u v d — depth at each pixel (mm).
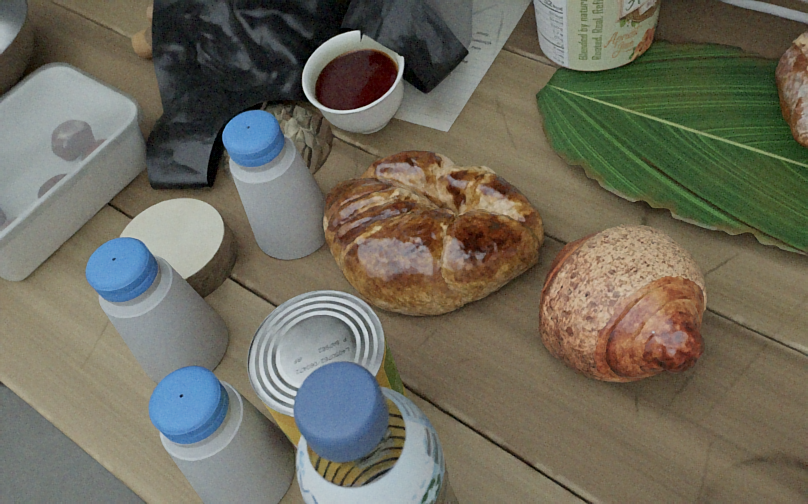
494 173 578
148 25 788
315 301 449
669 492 459
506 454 486
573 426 489
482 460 486
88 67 765
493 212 559
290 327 442
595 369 457
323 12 702
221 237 583
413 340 541
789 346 501
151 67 751
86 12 815
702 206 544
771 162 574
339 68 645
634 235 465
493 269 522
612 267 450
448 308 533
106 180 641
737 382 490
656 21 642
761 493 452
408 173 583
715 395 487
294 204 557
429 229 521
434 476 329
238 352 558
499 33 701
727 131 598
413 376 526
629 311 441
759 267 531
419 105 667
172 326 507
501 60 683
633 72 647
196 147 647
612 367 455
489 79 672
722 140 593
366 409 288
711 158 579
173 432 411
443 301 524
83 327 592
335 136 667
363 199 550
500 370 518
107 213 654
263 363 431
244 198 556
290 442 510
